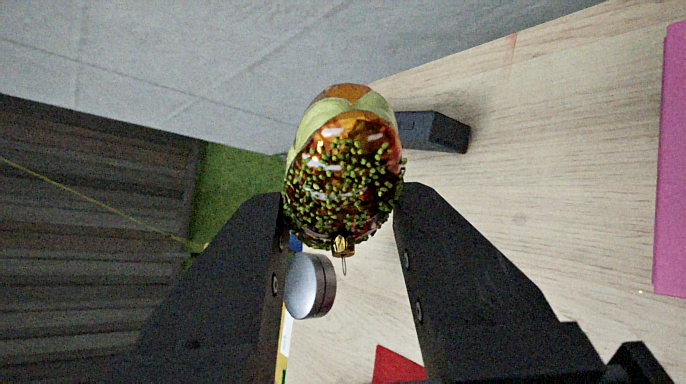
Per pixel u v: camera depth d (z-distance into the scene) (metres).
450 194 0.393
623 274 0.264
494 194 0.353
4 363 2.819
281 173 2.281
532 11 0.543
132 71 1.026
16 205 2.845
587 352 0.082
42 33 0.844
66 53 0.951
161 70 0.989
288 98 1.092
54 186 2.986
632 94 0.276
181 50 0.840
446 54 0.706
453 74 0.415
